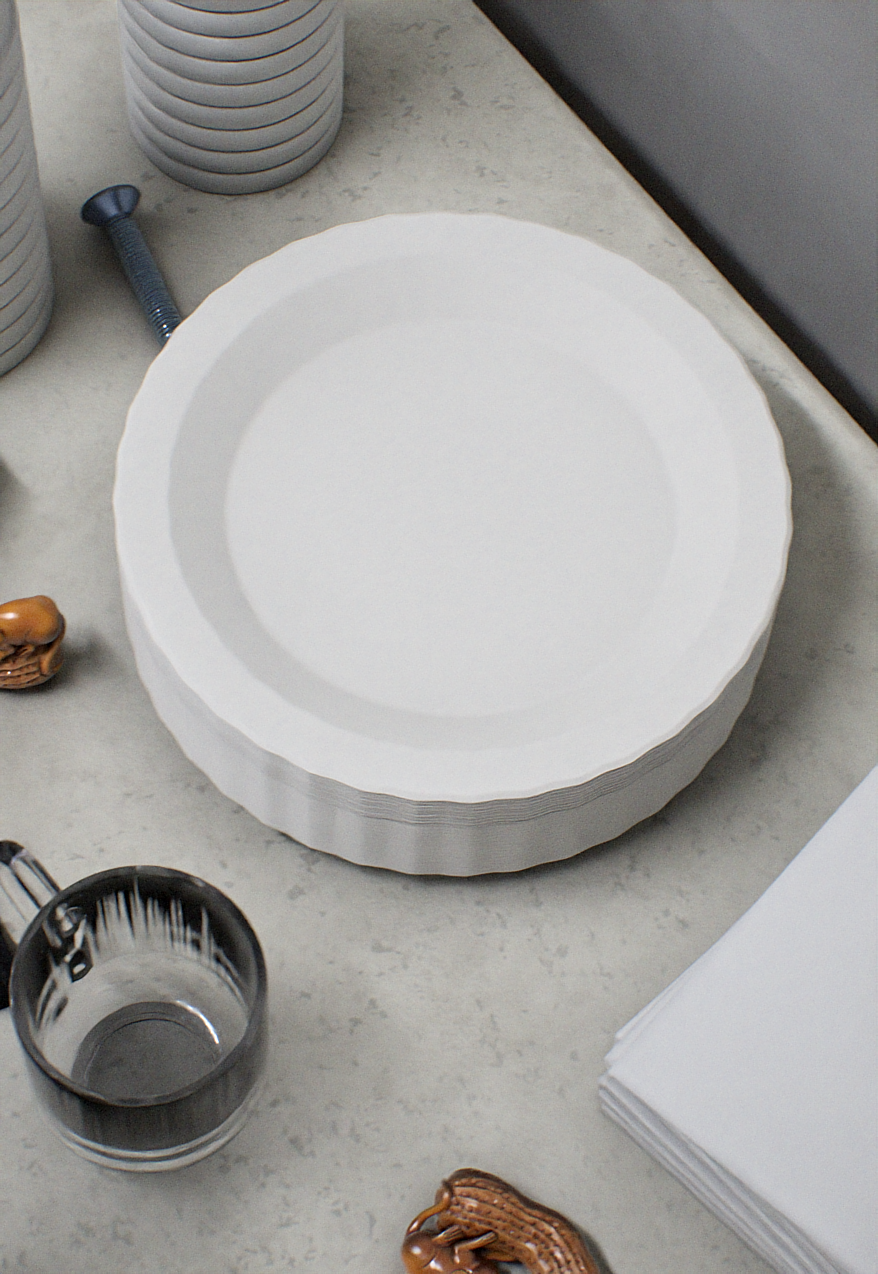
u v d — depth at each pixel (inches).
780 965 39.51
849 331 56.94
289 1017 41.25
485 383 43.22
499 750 40.02
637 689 40.59
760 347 46.44
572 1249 39.21
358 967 41.62
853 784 43.17
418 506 42.26
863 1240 37.90
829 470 45.50
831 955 39.60
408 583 41.71
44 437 45.21
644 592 41.80
